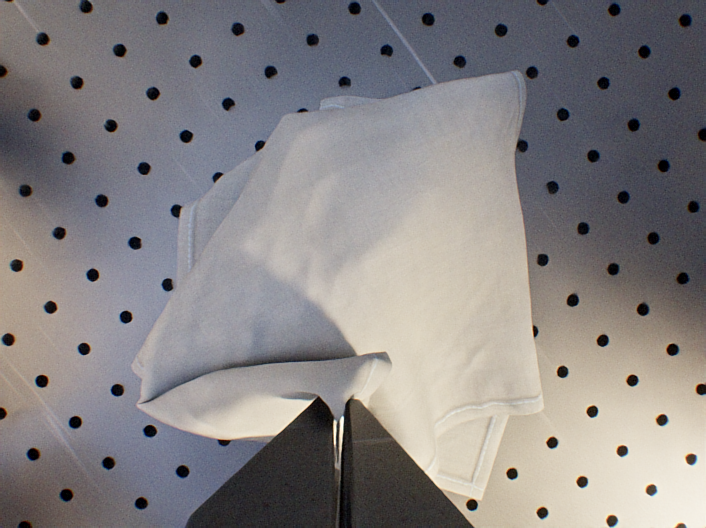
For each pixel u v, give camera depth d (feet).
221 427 0.553
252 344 0.594
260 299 0.580
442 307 0.686
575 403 0.773
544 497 0.776
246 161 0.734
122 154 0.739
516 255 0.691
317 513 0.292
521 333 0.721
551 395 0.771
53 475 0.749
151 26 0.735
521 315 0.716
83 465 0.750
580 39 0.756
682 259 0.772
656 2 0.759
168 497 0.756
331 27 0.743
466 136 0.628
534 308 0.766
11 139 0.733
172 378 0.643
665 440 0.779
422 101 0.641
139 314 0.746
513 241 0.682
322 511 0.294
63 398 0.746
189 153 0.742
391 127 0.628
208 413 0.548
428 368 0.710
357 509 0.301
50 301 0.752
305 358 0.609
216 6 0.737
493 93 0.651
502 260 0.683
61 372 0.745
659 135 0.765
